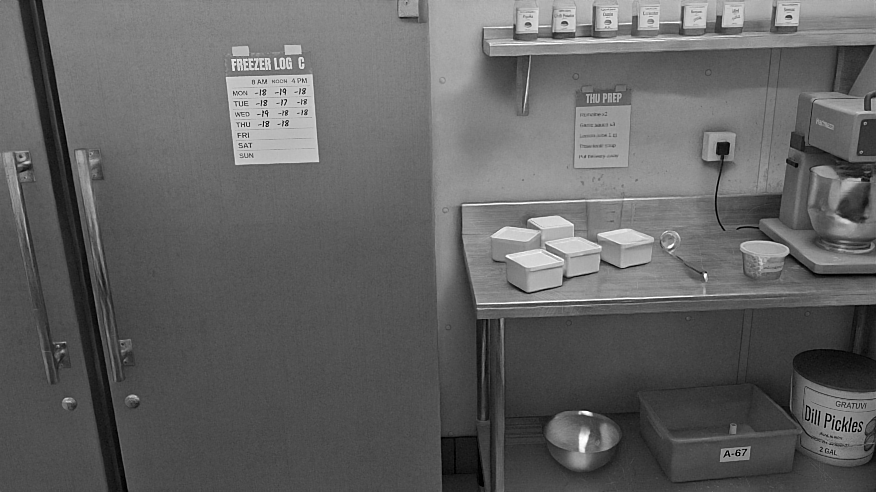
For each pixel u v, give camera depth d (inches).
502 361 80.06
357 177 63.19
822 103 82.80
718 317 103.60
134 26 58.99
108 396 72.16
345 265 65.49
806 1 91.37
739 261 85.55
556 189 97.38
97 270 62.32
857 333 101.06
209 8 58.77
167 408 69.06
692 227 98.22
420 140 62.43
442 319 102.32
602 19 86.02
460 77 92.71
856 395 88.45
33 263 62.17
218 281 65.54
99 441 70.05
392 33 59.79
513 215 97.17
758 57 93.19
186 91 60.61
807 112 88.23
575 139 95.28
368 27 59.60
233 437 70.19
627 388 106.43
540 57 92.31
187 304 66.08
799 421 94.16
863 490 87.66
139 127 61.34
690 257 87.25
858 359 95.28
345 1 58.95
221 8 58.80
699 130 95.69
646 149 96.20
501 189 97.14
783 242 87.95
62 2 58.28
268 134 61.82
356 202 63.83
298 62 60.18
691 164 96.98
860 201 78.89
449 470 109.13
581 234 96.60
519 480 91.15
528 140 95.34
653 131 95.53
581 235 96.20
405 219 64.42
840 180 79.21
